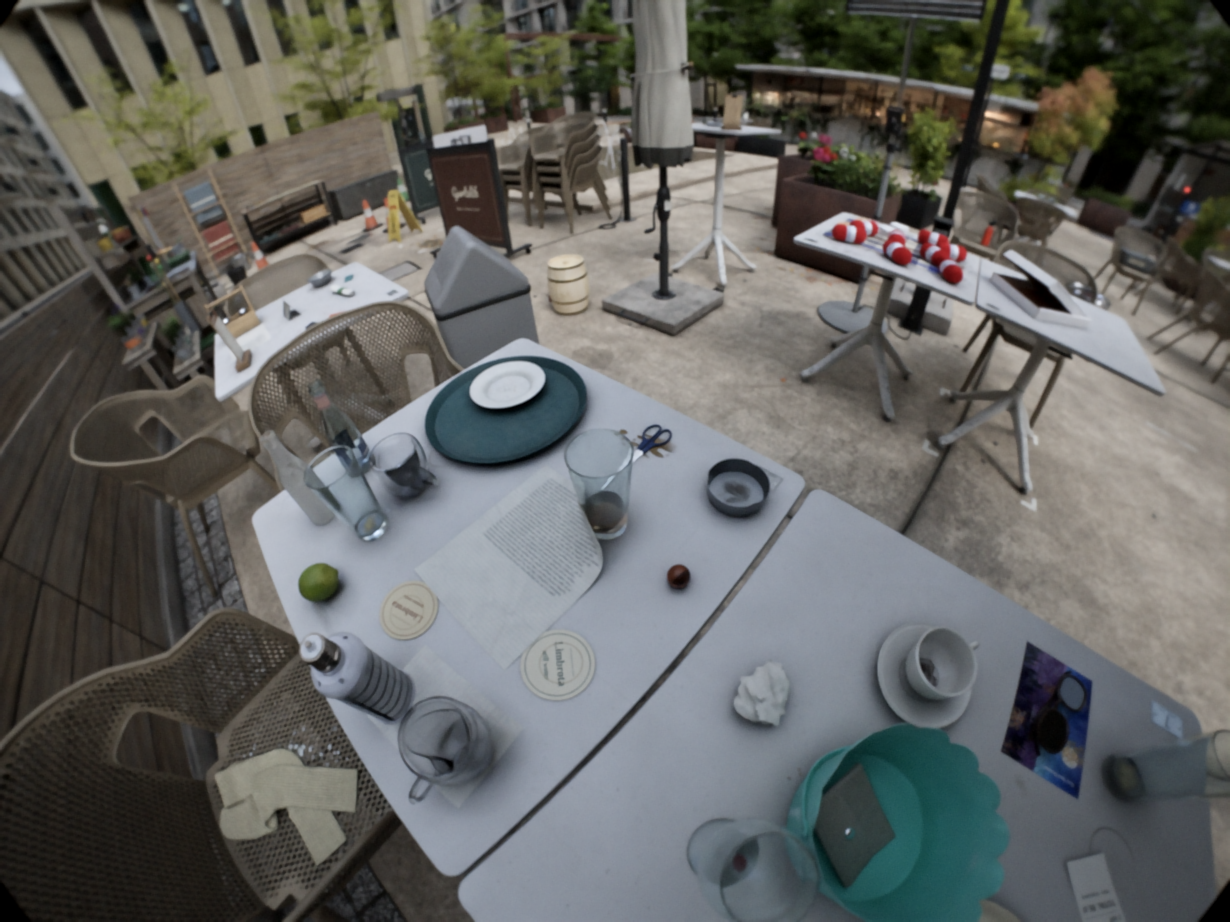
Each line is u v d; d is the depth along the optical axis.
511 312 1.590
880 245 1.534
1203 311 2.035
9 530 0.622
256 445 1.320
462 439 0.789
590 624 0.535
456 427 0.814
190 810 0.471
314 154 5.652
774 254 3.350
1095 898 0.214
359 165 6.377
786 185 2.825
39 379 0.990
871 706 0.421
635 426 0.794
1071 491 1.429
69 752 0.365
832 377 2.085
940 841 0.278
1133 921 0.190
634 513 0.657
